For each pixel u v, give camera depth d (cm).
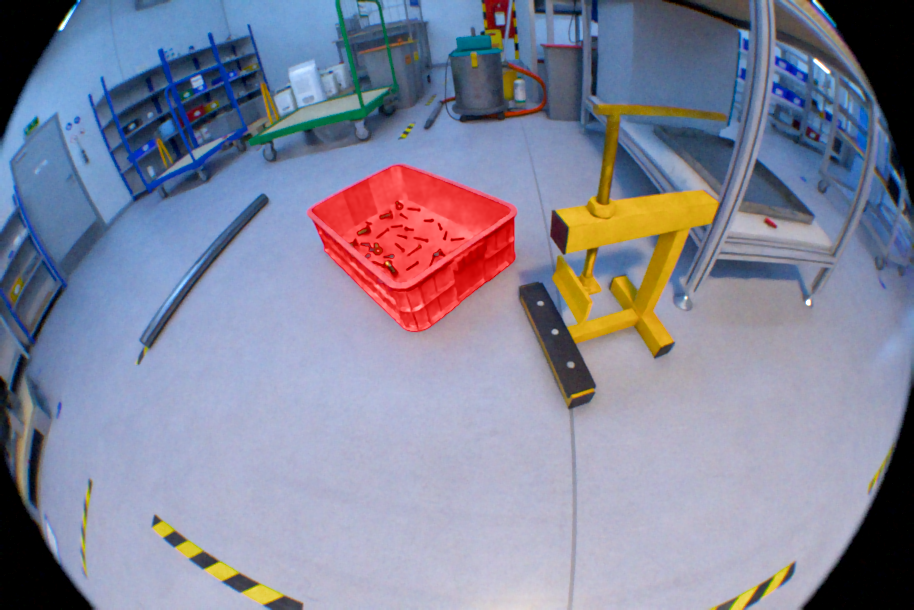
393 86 219.7
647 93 97.7
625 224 44.8
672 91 93.3
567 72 156.1
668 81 90.7
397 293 71.8
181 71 323.6
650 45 81.9
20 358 99.8
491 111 182.3
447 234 104.6
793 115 321.7
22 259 109.7
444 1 377.3
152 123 303.0
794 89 257.9
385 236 109.0
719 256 57.1
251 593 36.3
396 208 119.2
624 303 73.4
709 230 55.6
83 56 107.7
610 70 114.3
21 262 108.0
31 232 110.3
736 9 41.8
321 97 278.3
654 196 47.3
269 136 186.2
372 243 107.2
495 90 176.3
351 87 342.1
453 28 414.1
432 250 99.8
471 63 161.4
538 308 72.0
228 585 36.5
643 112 33.1
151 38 227.4
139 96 258.7
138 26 185.8
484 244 76.5
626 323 68.6
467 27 410.4
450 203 103.7
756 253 53.5
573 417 58.4
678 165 79.0
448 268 75.1
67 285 176.6
